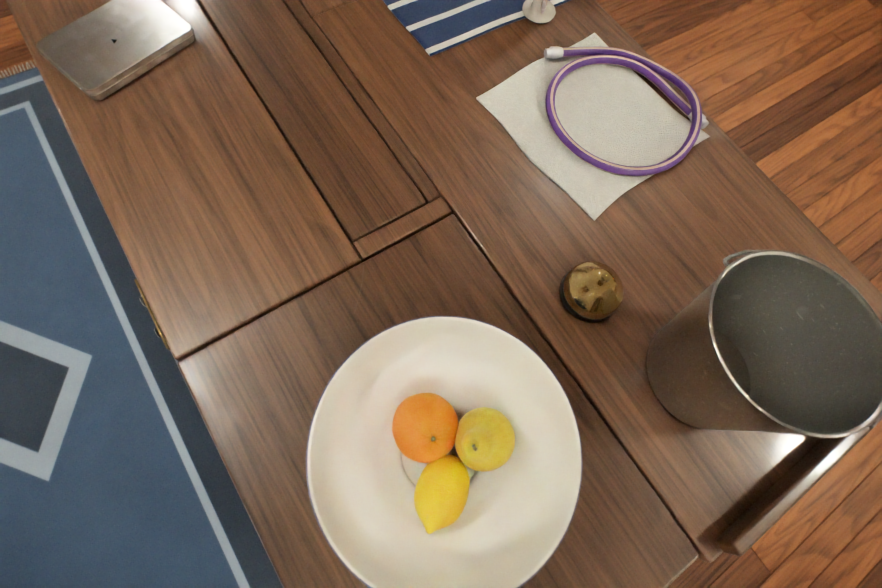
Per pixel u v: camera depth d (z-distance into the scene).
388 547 0.521
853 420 0.494
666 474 0.623
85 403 1.389
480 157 0.778
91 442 1.353
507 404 0.601
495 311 0.683
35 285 1.500
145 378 1.430
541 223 0.744
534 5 0.879
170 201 0.697
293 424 0.602
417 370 0.604
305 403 0.612
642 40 2.175
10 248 1.535
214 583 1.260
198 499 1.327
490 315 0.680
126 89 0.762
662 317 0.705
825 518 1.482
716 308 0.665
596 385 0.658
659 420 0.648
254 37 0.826
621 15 2.223
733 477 0.630
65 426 1.362
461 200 0.745
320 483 0.509
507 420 0.566
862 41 2.323
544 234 0.737
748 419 0.510
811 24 2.333
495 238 0.726
